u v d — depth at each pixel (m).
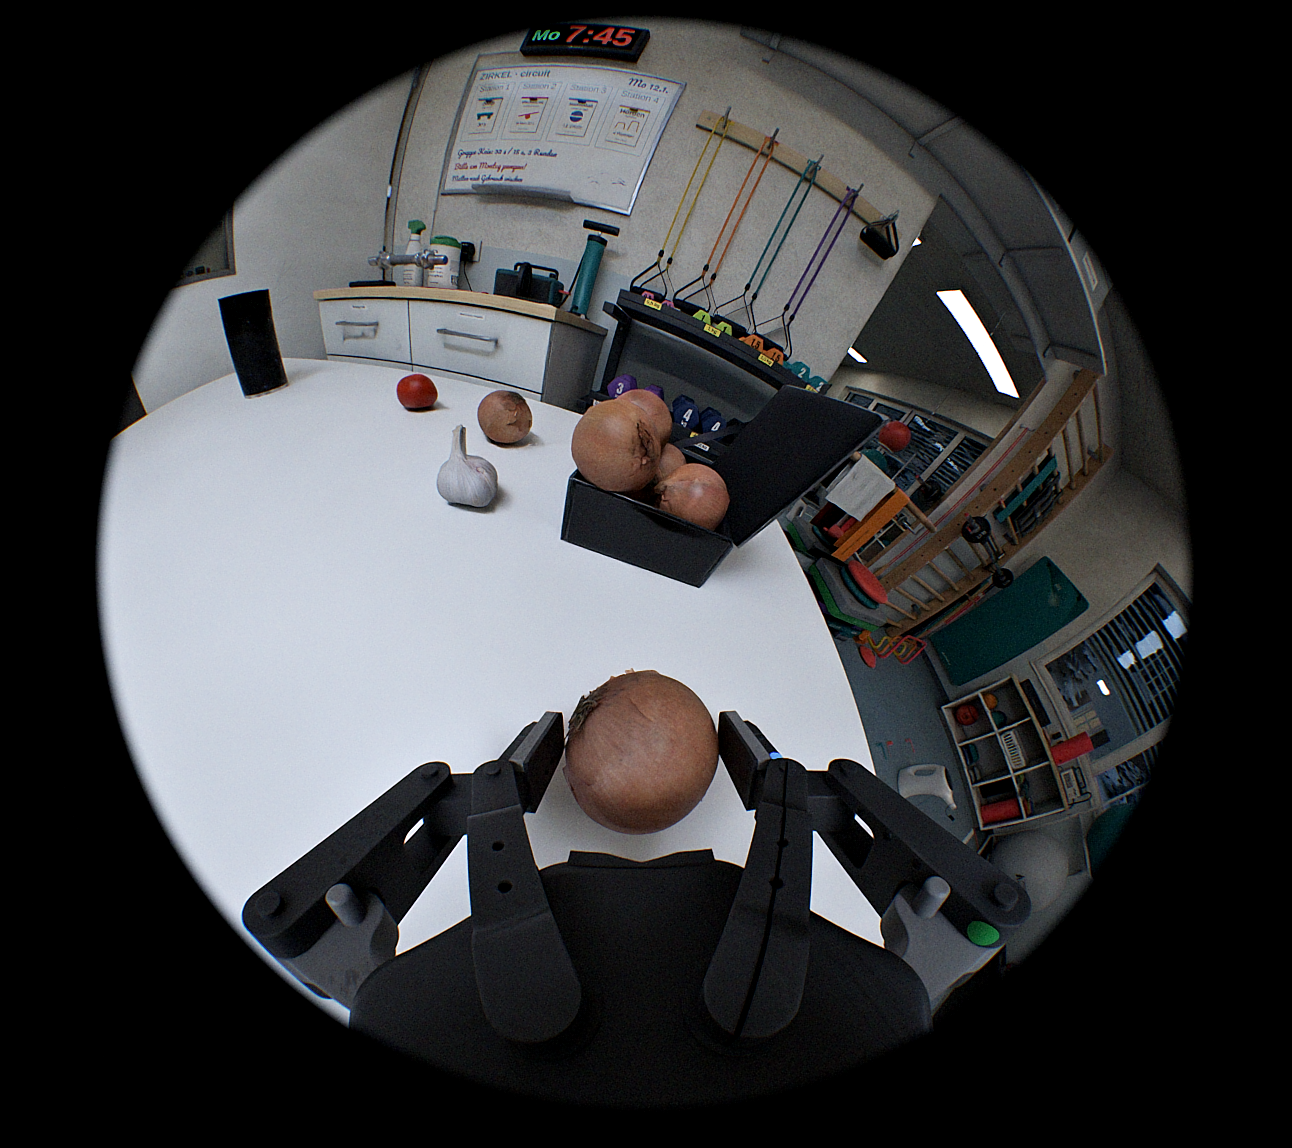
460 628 0.139
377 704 0.092
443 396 0.348
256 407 0.150
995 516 0.882
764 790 0.050
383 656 0.107
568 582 0.196
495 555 0.185
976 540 0.834
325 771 0.059
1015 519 0.800
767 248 0.450
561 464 0.314
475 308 0.378
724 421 0.702
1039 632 0.867
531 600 0.173
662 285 0.621
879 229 0.320
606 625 0.183
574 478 0.176
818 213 0.356
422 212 0.336
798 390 0.212
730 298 0.627
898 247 0.320
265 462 0.124
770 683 0.200
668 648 0.189
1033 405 0.462
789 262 0.502
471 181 0.295
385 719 0.090
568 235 0.498
